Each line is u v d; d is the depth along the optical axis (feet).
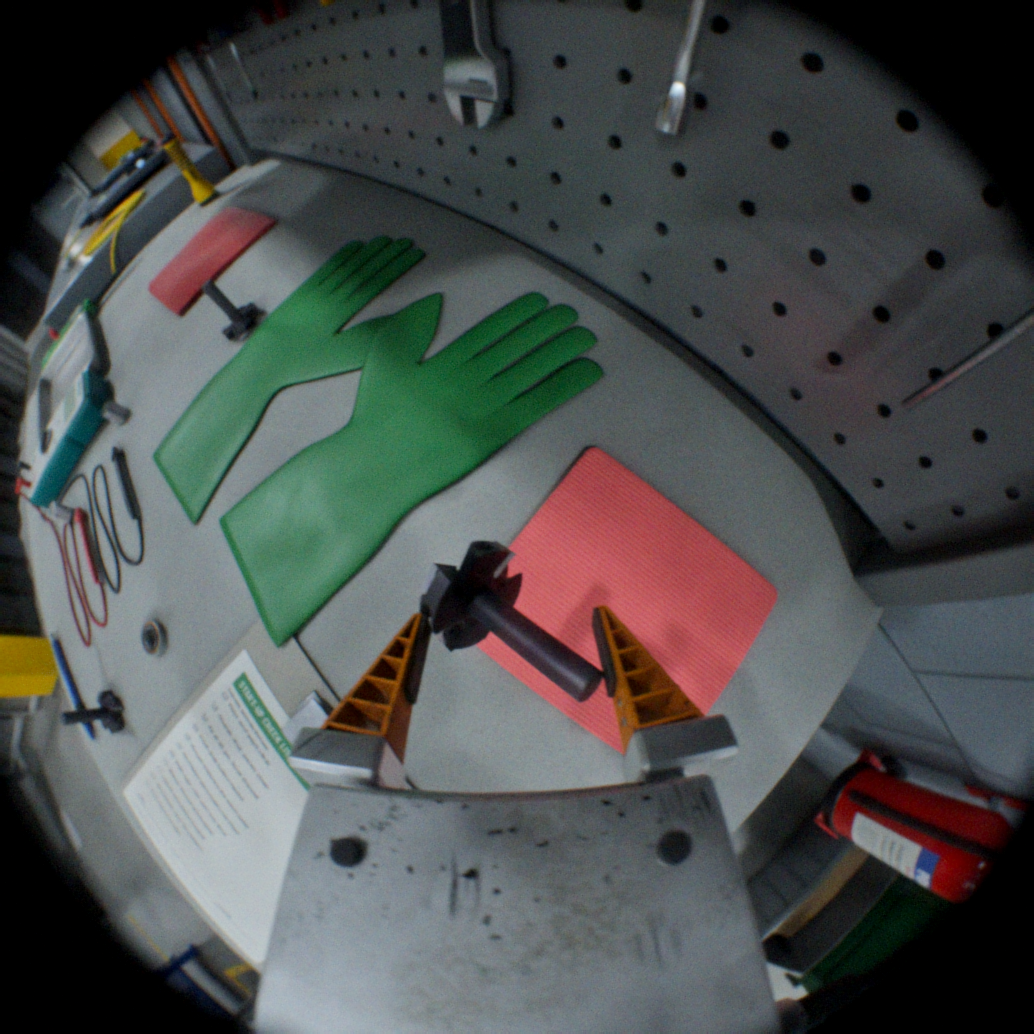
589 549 0.729
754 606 0.692
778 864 2.629
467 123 0.504
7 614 2.735
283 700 0.670
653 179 0.442
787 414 0.629
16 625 2.874
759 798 0.602
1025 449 0.224
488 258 0.929
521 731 0.664
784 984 2.024
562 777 0.639
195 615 0.722
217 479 0.789
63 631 0.705
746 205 0.454
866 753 1.542
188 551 0.759
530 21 0.261
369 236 0.984
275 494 0.770
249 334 0.909
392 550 0.749
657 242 0.551
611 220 0.576
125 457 0.839
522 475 0.777
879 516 0.578
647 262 0.607
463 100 0.449
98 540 0.776
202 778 0.614
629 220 0.549
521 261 0.923
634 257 0.618
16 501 3.984
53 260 5.372
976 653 0.560
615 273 0.689
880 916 1.583
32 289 5.183
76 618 0.715
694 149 0.351
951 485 0.384
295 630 0.701
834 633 0.678
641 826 0.176
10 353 4.494
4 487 3.612
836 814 1.354
